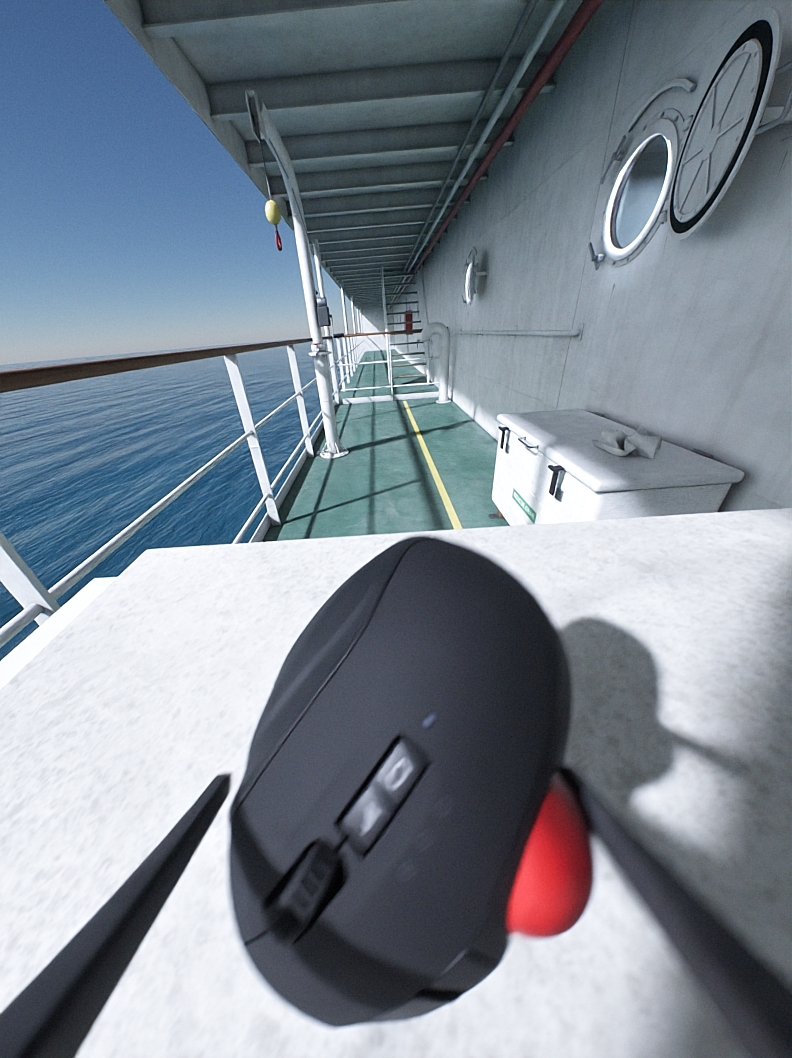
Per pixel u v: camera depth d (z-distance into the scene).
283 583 0.331
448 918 0.061
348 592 0.102
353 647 0.084
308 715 0.080
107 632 0.289
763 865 0.141
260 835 0.076
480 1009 0.116
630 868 0.064
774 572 0.296
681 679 0.217
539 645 0.084
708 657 0.229
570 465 1.199
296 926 0.064
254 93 1.522
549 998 0.117
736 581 0.289
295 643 0.111
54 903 0.146
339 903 0.064
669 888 0.057
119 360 0.903
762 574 0.295
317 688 0.084
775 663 0.221
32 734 0.214
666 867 0.061
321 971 0.067
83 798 0.181
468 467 2.855
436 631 0.078
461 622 0.079
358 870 0.064
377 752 0.069
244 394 1.768
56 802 0.180
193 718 0.217
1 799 0.183
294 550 0.381
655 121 1.292
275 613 0.295
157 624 0.293
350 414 5.043
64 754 0.202
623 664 0.229
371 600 0.092
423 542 0.108
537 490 1.495
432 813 0.063
